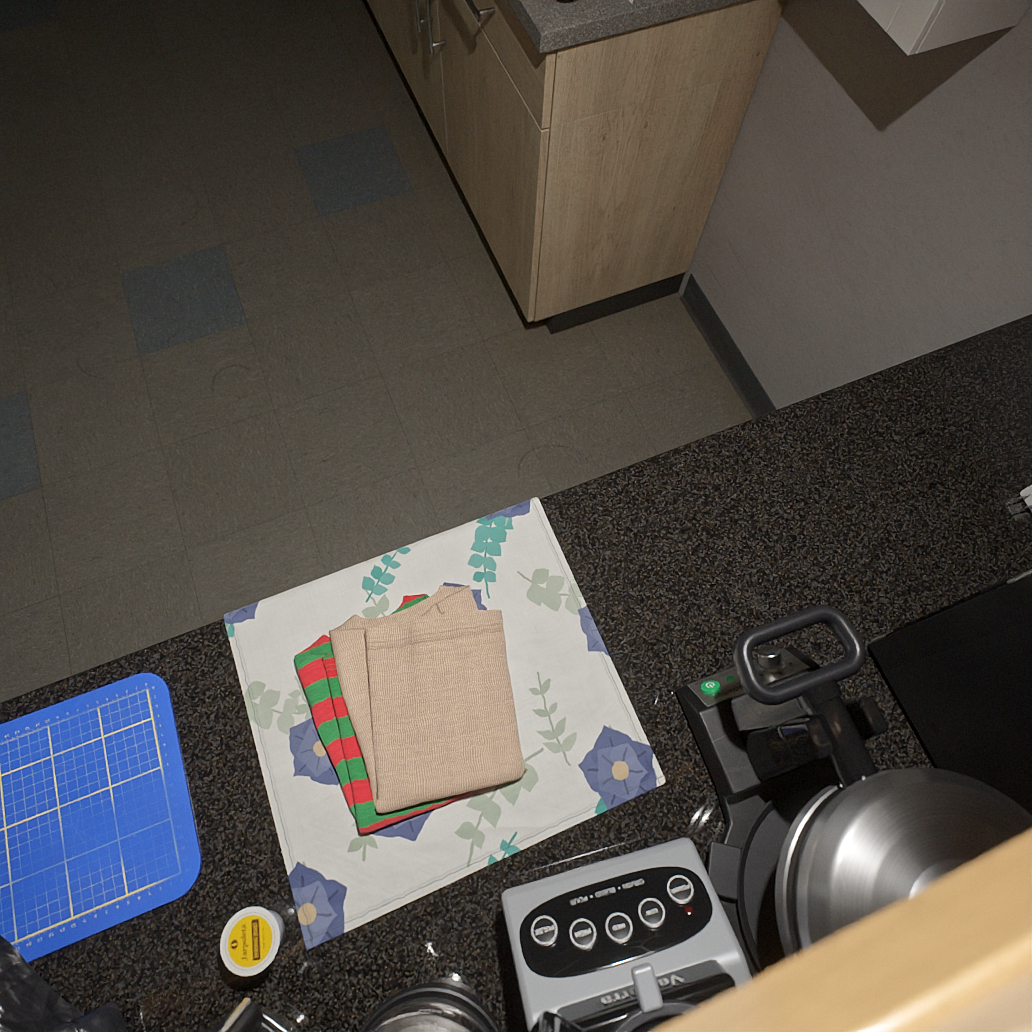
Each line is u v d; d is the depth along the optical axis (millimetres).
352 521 1795
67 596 1706
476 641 749
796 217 1515
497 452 1881
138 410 1909
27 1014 630
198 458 1856
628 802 710
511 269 1896
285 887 675
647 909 589
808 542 824
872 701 573
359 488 1832
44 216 2168
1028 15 951
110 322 2019
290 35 2517
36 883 670
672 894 597
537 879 682
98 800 699
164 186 2226
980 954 162
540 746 729
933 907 200
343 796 706
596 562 809
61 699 738
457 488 1837
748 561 813
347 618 777
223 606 1703
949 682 659
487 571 801
